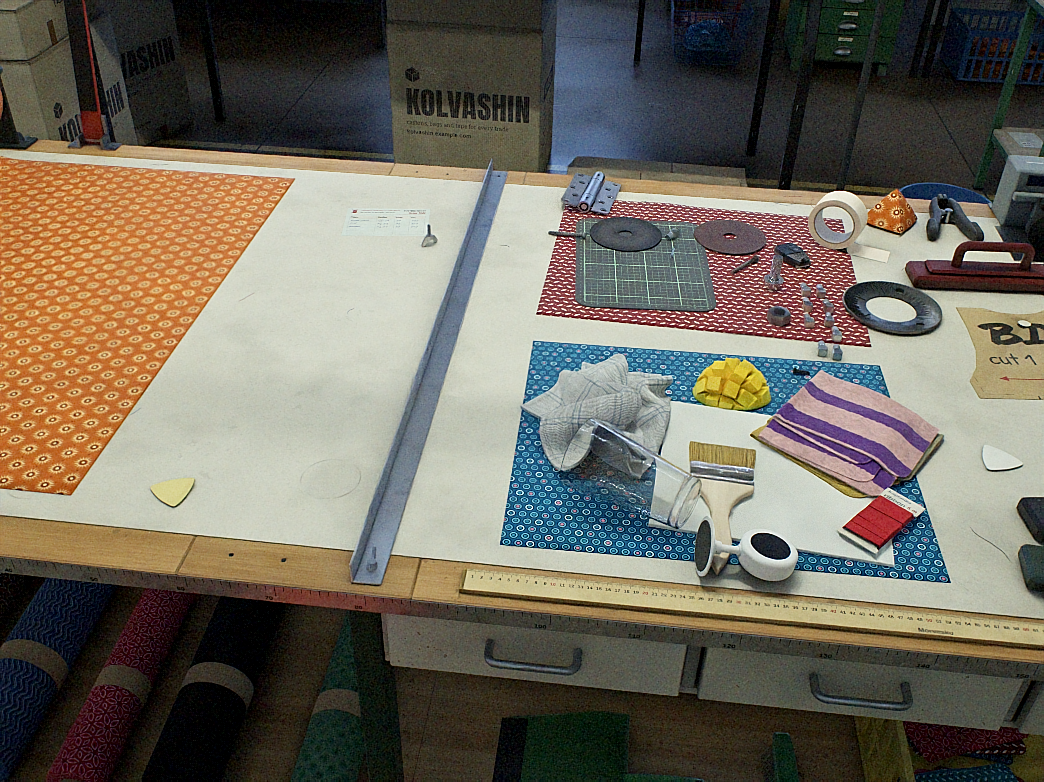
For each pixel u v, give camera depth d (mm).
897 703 1085
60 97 3354
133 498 1186
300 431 1294
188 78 4909
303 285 1590
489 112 3740
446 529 1156
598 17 5873
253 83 4870
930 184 3291
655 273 1637
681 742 1705
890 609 1064
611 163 4107
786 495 1207
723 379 1350
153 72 4150
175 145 4250
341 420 1314
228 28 5562
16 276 1592
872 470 1226
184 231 1725
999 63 5062
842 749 1701
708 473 1220
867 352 1470
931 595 1089
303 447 1269
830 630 1047
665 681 1154
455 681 1797
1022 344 1495
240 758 1663
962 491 1227
